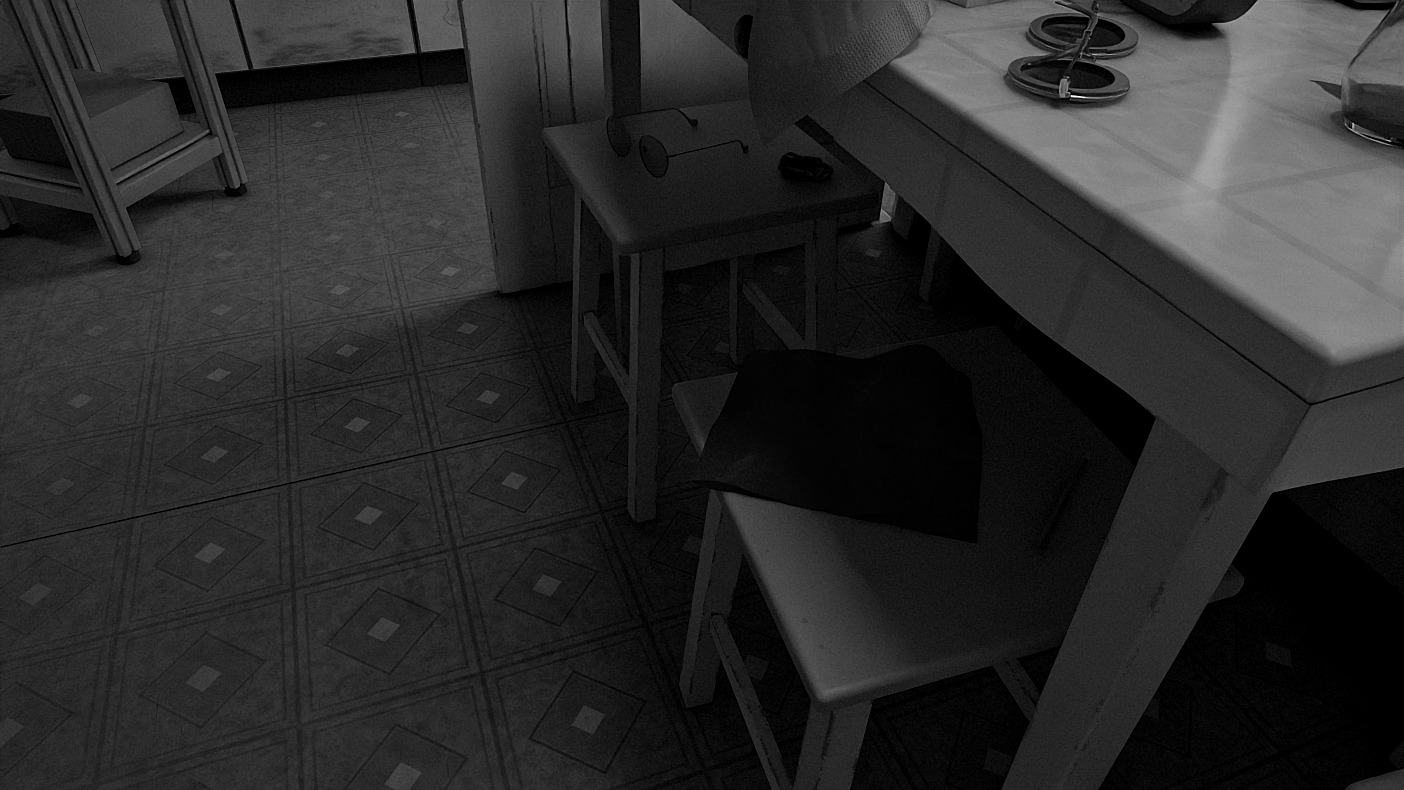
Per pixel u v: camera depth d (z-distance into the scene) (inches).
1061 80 17.95
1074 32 21.66
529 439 54.38
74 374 58.39
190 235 72.30
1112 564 19.06
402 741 39.25
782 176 43.23
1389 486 40.53
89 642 42.81
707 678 39.54
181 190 78.27
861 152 21.92
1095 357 15.89
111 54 84.11
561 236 64.93
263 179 80.13
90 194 65.16
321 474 51.80
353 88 95.21
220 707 40.31
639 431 45.91
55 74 59.88
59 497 49.99
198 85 71.43
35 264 68.57
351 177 80.69
